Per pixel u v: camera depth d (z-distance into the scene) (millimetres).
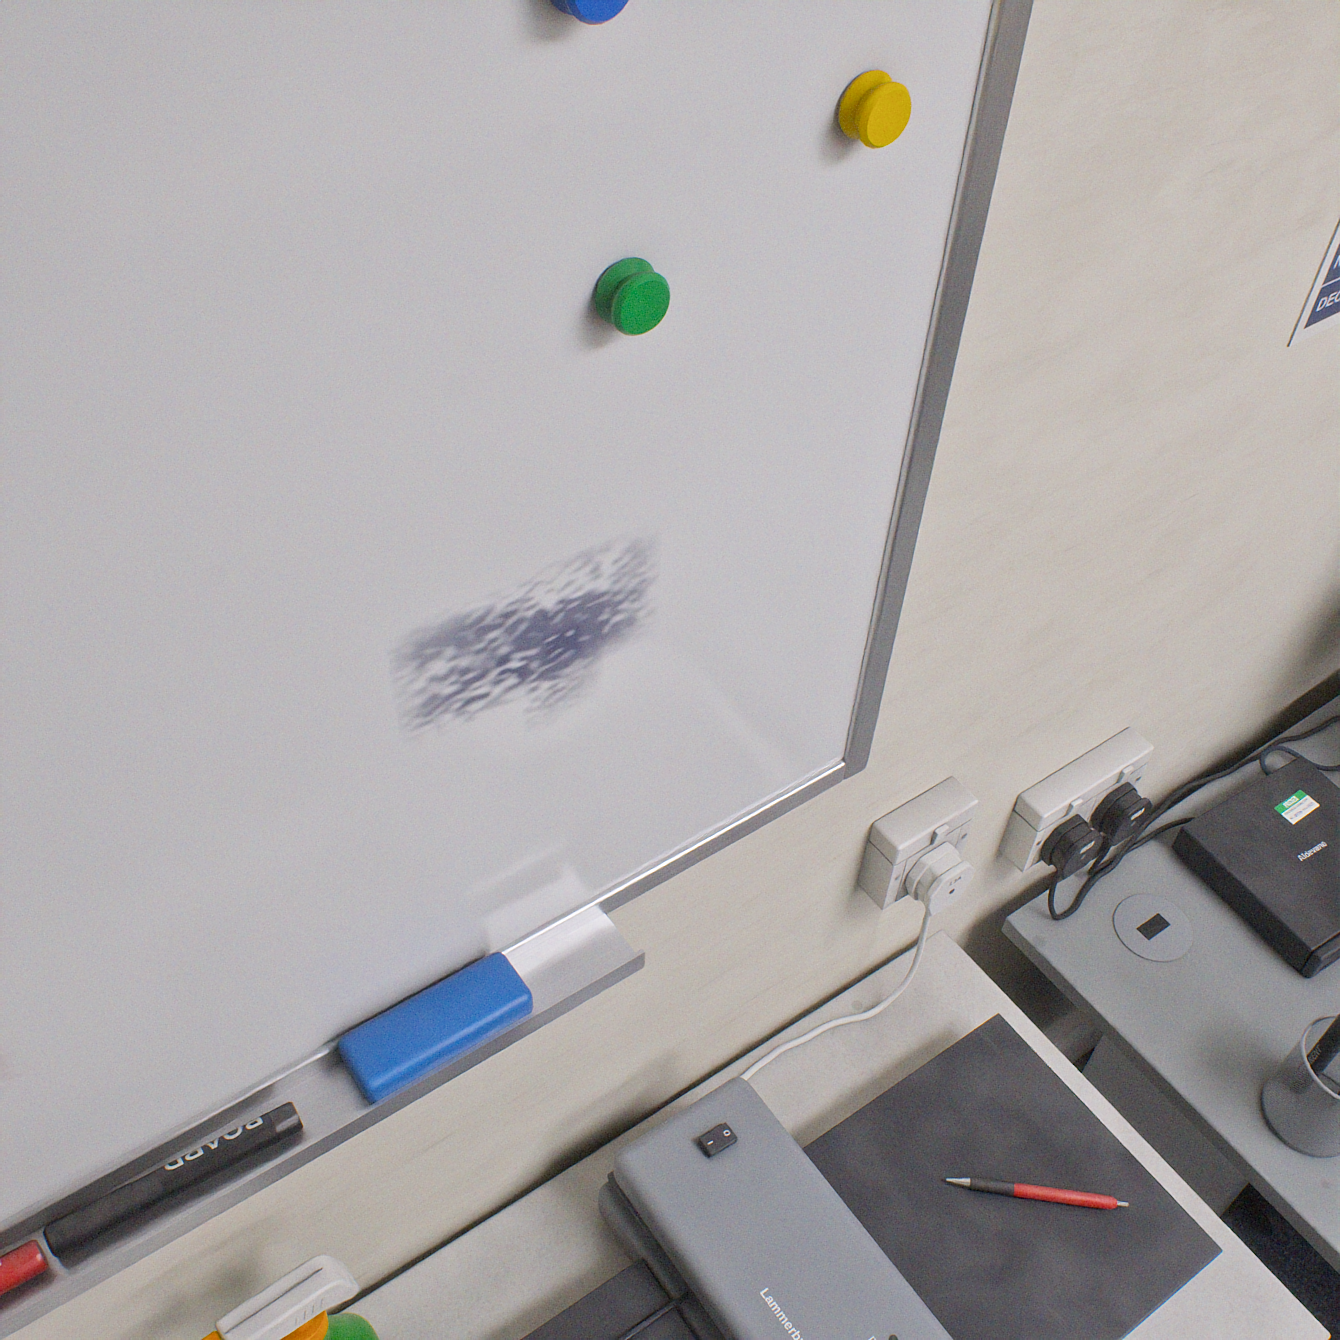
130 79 404
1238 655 1358
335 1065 809
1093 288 795
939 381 735
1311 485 1190
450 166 486
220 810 624
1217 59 728
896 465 770
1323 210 898
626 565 685
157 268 446
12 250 414
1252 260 884
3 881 573
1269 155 817
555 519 633
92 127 406
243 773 617
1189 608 1200
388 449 550
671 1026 1107
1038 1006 1762
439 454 567
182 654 553
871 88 569
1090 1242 1059
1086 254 770
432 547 599
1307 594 1367
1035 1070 1157
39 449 461
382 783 680
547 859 815
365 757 660
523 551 634
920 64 588
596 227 541
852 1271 989
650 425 631
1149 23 677
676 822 878
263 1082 781
